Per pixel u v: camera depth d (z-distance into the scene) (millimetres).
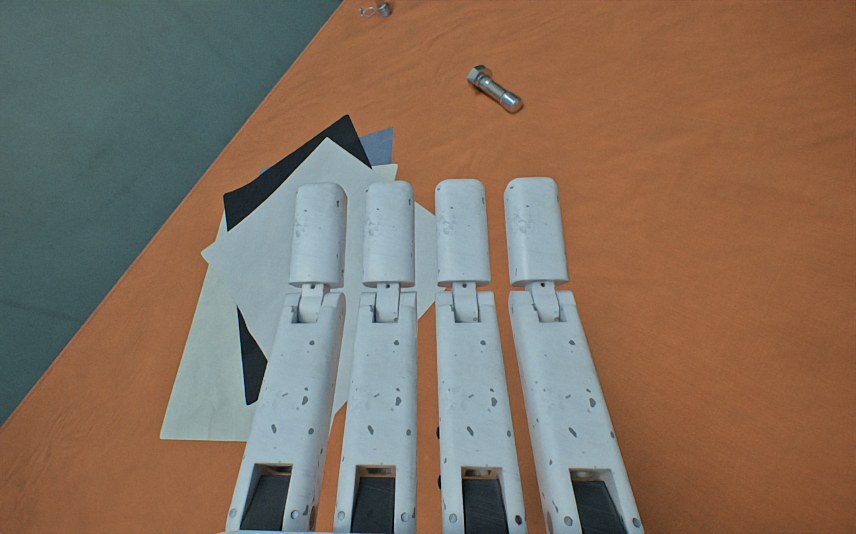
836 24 287
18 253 697
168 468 382
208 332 441
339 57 581
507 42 435
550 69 390
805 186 252
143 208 804
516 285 106
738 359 229
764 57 300
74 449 457
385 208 105
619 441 237
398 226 103
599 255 290
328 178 464
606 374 255
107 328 537
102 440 442
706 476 214
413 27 529
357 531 67
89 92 668
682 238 270
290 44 864
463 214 103
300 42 877
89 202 736
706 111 302
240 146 595
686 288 256
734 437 215
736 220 261
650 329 255
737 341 233
